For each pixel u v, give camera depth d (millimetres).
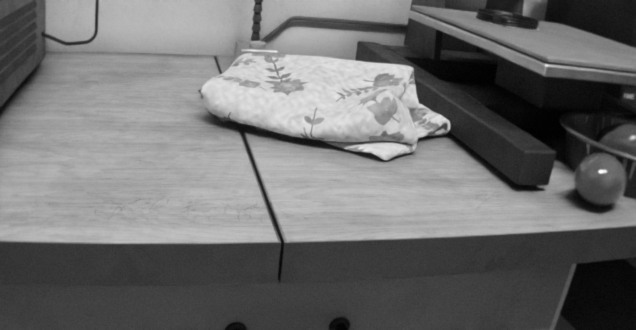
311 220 465
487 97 730
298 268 439
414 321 551
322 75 672
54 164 513
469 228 476
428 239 455
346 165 584
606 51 662
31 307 459
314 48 1055
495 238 471
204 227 436
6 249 382
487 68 972
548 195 560
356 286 520
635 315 847
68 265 397
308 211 479
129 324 485
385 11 1057
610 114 711
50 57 908
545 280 573
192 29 995
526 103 726
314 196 508
